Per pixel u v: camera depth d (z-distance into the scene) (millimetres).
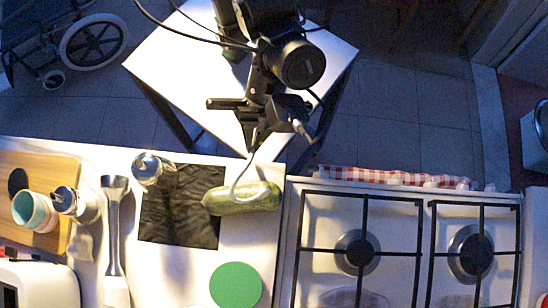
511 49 1544
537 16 1217
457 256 620
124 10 1909
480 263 626
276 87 471
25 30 1316
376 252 627
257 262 621
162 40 823
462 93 1705
